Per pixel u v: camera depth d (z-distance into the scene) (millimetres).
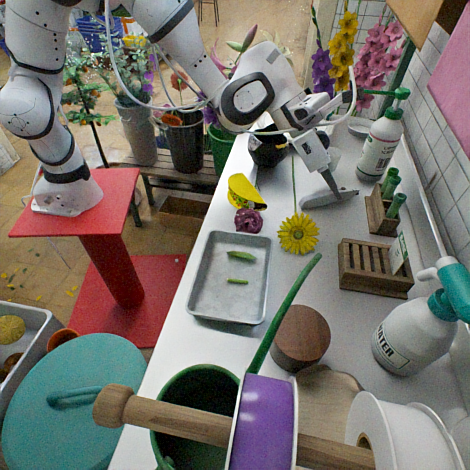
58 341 815
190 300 508
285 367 448
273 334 381
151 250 1712
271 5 6257
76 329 1368
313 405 426
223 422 175
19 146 2414
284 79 597
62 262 1640
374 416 172
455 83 362
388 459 149
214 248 619
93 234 896
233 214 693
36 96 688
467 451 189
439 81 404
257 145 746
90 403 552
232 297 543
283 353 419
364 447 189
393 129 681
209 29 4909
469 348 439
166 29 554
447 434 156
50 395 529
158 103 3002
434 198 682
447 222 616
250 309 527
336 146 905
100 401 177
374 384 448
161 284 1544
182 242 1758
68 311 1442
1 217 1864
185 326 505
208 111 1069
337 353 479
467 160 583
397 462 147
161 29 554
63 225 913
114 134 2575
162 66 3712
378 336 457
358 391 418
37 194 916
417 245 640
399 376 457
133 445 391
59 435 518
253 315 519
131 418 176
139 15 552
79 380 578
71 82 1318
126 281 1298
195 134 1346
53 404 548
